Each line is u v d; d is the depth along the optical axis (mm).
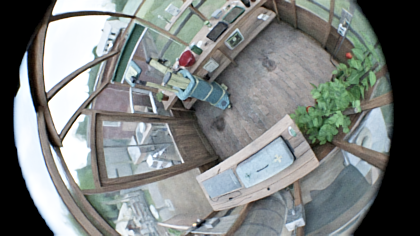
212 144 2286
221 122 2190
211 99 1817
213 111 2328
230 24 1261
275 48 1549
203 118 2479
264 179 915
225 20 1282
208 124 2384
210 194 1286
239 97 1985
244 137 1876
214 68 2004
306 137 1222
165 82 1192
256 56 1787
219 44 1432
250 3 1043
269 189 845
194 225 870
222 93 1876
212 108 2346
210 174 1322
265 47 1668
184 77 1429
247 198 986
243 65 1953
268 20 1359
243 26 1680
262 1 963
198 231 754
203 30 1584
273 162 798
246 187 1017
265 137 966
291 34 1317
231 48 1778
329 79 967
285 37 1402
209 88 1603
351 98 401
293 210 332
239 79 2001
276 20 1459
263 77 1714
